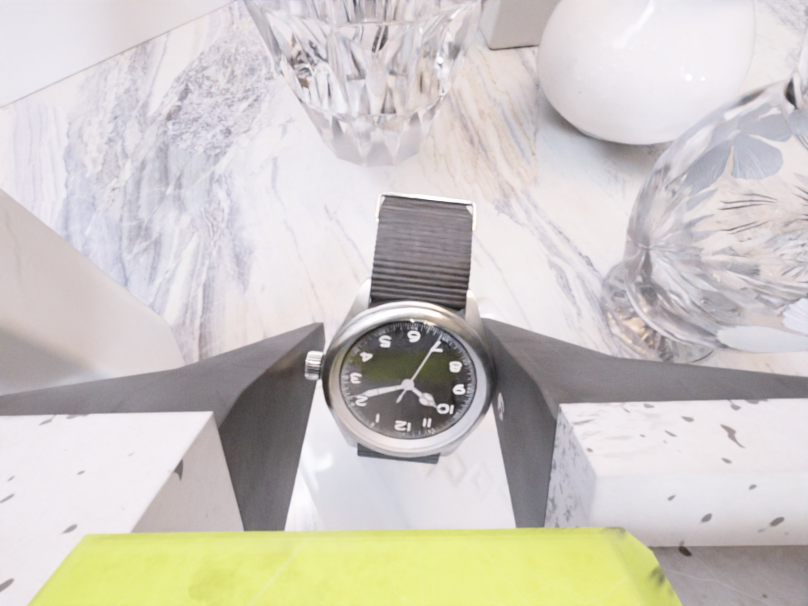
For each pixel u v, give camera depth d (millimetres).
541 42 289
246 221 284
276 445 73
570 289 263
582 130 293
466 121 332
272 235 279
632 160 315
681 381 57
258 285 262
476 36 384
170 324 249
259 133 323
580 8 255
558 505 52
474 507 155
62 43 333
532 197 297
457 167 309
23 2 303
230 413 56
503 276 267
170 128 324
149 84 347
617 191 301
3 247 123
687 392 55
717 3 224
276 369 75
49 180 299
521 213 290
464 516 154
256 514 64
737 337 170
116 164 306
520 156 315
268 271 266
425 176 305
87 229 279
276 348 85
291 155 313
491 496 157
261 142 318
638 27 235
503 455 84
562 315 255
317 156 313
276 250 274
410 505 155
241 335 246
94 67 357
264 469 67
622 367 64
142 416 51
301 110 335
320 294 259
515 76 358
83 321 146
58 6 317
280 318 251
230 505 56
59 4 317
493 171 308
